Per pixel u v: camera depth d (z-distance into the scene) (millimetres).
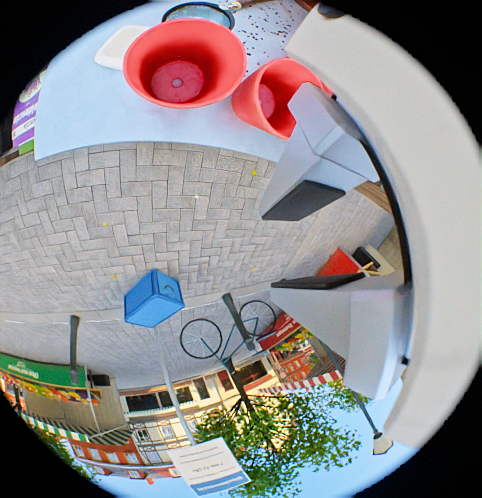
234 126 190
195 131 176
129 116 122
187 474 411
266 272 2371
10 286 494
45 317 1028
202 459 617
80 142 107
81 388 1845
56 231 700
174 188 998
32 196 425
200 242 1444
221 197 1206
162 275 1489
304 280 55
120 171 746
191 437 820
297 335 4034
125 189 838
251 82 93
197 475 424
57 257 812
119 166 721
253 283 2445
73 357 946
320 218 1981
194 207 1178
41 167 374
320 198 50
